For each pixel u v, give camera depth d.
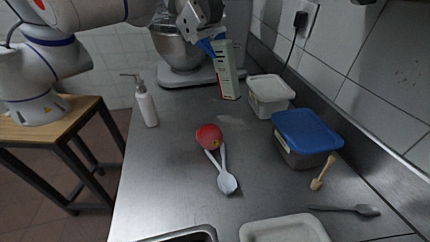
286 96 0.598
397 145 0.413
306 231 0.392
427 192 0.370
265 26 0.875
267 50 0.858
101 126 2.059
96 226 1.311
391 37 0.397
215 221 0.411
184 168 0.513
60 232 1.298
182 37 0.689
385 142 0.433
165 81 0.795
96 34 1.759
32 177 1.062
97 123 2.094
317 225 0.382
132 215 0.426
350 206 0.433
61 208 1.282
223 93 0.442
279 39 0.777
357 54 0.465
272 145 0.569
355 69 0.473
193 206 0.436
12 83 0.793
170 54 0.737
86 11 0.356
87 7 0.354
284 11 0.720
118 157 1.740
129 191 0.468
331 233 0.393
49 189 1.155
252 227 0.379
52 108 0.906
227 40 0.370
